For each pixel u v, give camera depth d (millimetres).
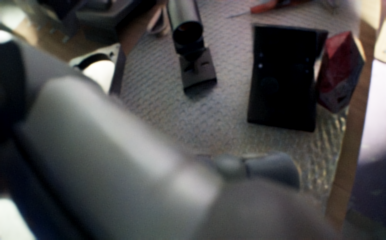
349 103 247
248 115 260
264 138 254
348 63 195
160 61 349
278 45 240
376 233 768
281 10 346
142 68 351
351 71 195
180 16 200
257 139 256
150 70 345
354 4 321
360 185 680
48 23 529
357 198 733
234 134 265
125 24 422
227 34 344
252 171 54
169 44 363
